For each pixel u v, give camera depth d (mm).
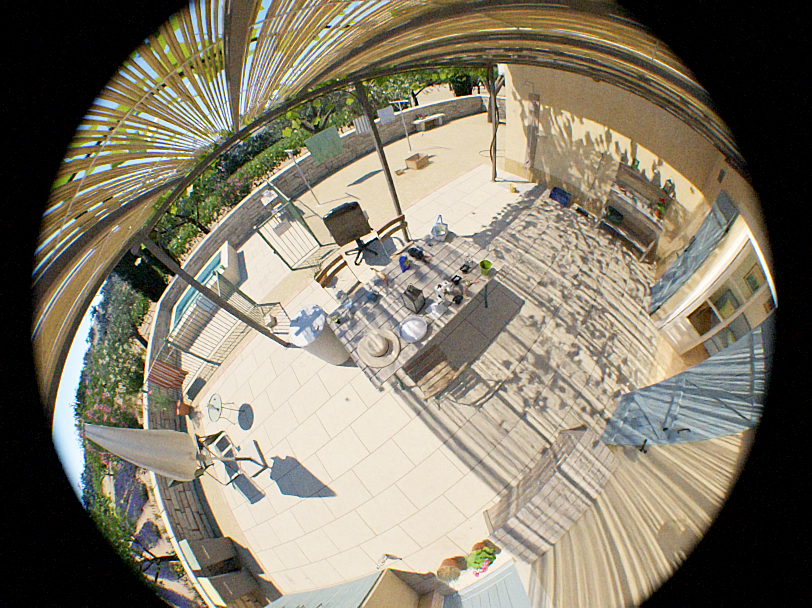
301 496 1763
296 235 4261
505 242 2854
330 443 2066
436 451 1828
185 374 2877
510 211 3158
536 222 2927
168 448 892
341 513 1621
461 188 3742
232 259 4241
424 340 1648
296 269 3637
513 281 2526
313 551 1340
